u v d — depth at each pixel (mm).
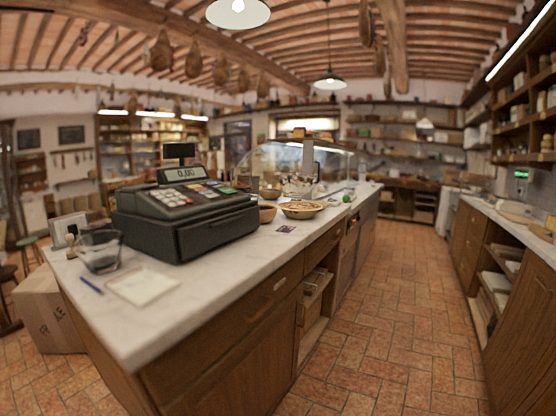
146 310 380
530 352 569
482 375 996
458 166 3877
